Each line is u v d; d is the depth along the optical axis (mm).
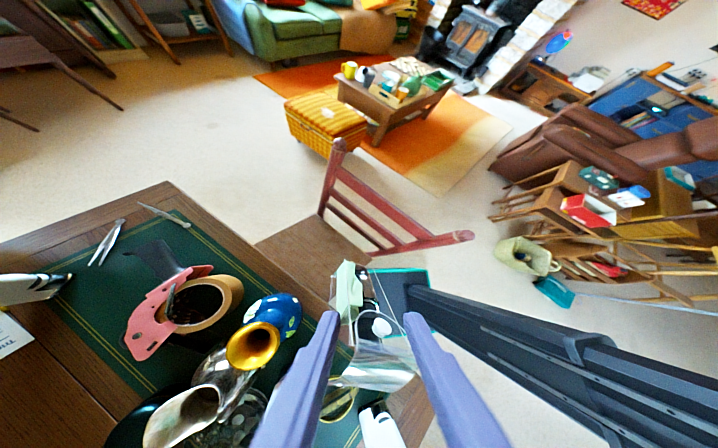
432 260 1229
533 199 1344
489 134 2115
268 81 1709
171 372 258
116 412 232
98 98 1253
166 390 232
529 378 345
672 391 212
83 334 256
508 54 2124
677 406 208
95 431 223
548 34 2050
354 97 1299
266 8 1492
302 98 1116
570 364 293
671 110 2095
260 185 1213
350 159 1489
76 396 231
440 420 57
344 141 328
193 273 298
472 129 2088
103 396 236
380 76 1347
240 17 1385
